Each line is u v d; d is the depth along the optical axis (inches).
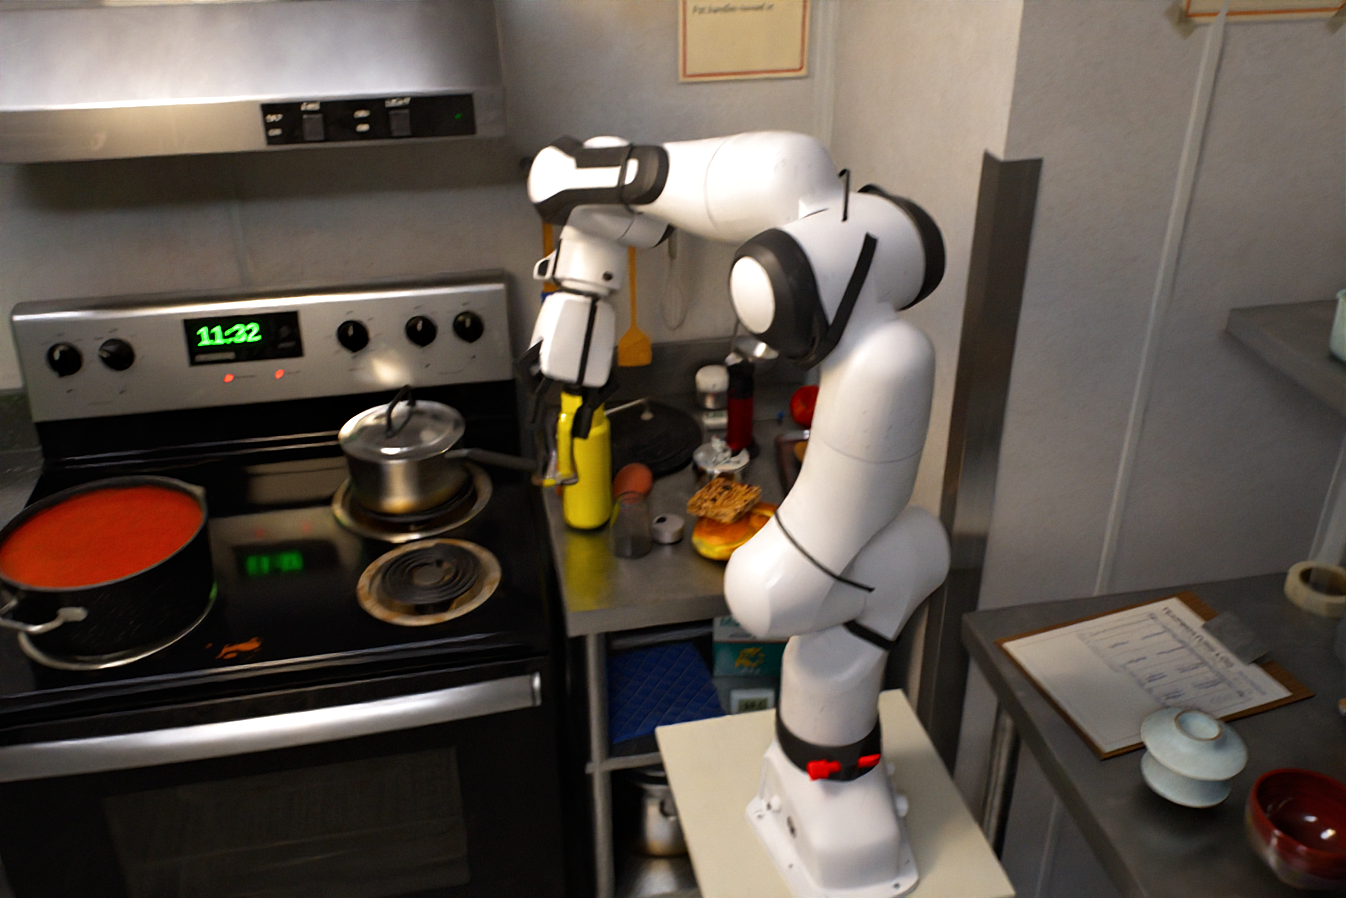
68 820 64.57
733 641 77.99
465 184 78.19
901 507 46.77
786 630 48.77
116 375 75.87
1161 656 62.44
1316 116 58.24
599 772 73.19
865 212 44.36
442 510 73.28
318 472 78.40
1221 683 60.65
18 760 59.68
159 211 75.40
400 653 63.45
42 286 76.19
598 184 51.61
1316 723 58.41
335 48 58.12
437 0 59.73
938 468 67.23
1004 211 57.34
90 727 61.91
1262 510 69.49
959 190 61.12
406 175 77.22
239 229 76.76
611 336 60.82
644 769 78.87
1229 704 59.34
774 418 84.37
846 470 45.12
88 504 66.91
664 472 77.59
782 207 44.88
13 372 78.38
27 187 73.30
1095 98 55.61
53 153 56.18
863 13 72.31
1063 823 79.00
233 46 57.46
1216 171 58.60
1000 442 63.64
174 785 64.83
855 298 42.79
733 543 68.89
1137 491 67.06
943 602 68.26
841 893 52.58
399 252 79.47
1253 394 65.42
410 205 78.16
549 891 74.02
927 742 60.93
